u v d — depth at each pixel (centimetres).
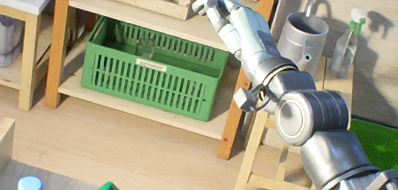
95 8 275.6
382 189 91.1
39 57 309.2
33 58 284.6
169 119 295.0
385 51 279.0
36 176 143.9
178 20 279.7
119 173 281.0
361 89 289.1
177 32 274.0
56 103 301.3
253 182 271.1
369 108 292.6
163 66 287.5
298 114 98.1
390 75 283.6
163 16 280.1
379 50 279.3
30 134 288.1
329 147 95.4
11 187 140.4
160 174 284.9
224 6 111.0
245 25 108.2
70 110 303.8
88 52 290.5
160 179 282.8
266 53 106.4
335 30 278.7
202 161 295.3
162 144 298.6
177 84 290.6
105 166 282.4
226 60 312.0
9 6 272.4
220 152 297.0
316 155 96.1
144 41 325.7
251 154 263.9
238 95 99.0
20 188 125.6
